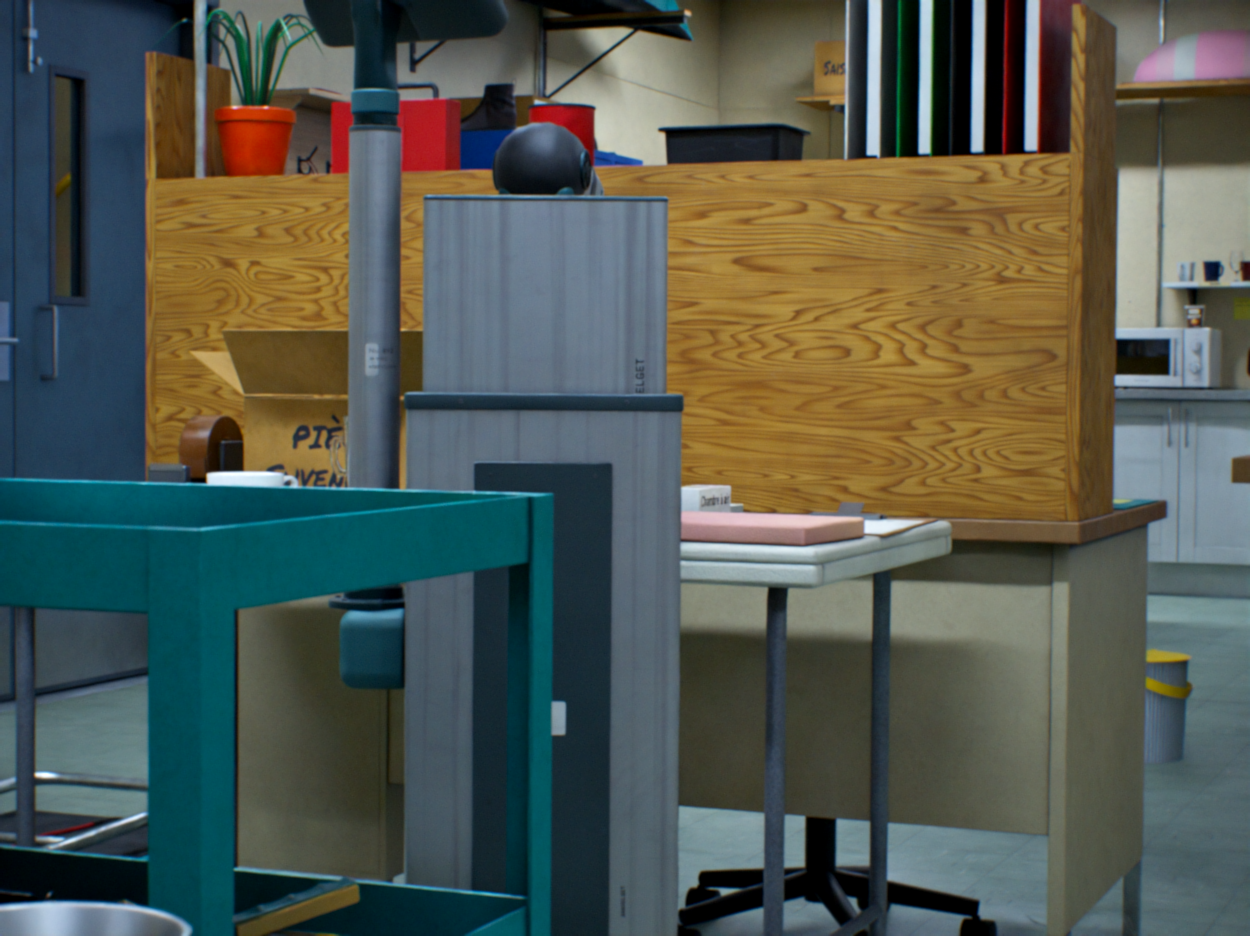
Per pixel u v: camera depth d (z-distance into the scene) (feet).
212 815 4.402
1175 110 35.889
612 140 34.543
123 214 23.747
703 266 11.341
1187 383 34.527
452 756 7.618
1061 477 10.729
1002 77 11.085
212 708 4.394
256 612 12.461
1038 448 10.764
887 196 10.991
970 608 11.040
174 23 24.514
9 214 22.055
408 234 11.927
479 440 7.580
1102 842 11.719
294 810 12.413
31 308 22.394
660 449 7.581
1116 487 34.500
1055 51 10.982
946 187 10.885
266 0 25.596
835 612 11.286
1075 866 11.122
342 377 10.443
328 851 12.344
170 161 12.597
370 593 7.819
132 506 6.232
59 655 22.912
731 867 15.020
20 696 10.354
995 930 12.915
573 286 7.612
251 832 12.515
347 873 12.306
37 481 6.342
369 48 7.779
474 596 7.592
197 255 12.393
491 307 7.614
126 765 18.756
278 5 25.828
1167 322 36.035
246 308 12.292
